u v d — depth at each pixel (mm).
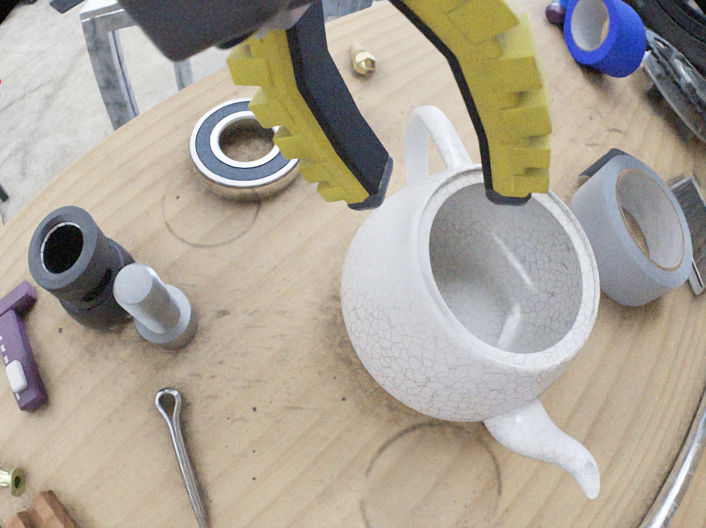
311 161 125
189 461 180
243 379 206
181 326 189
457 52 79
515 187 110
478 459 212
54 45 1334
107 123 1223
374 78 302
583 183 307
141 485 173
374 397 215
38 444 162
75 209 155
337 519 187
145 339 202
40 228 148
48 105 1206
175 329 188
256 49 90
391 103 295
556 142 318
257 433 197
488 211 242
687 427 245
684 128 390
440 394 166
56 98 1224
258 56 92
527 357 154
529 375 151
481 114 93
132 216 225
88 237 152
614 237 239
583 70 383
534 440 165
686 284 298
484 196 232
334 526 186
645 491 218
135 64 1343
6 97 1182
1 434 156
